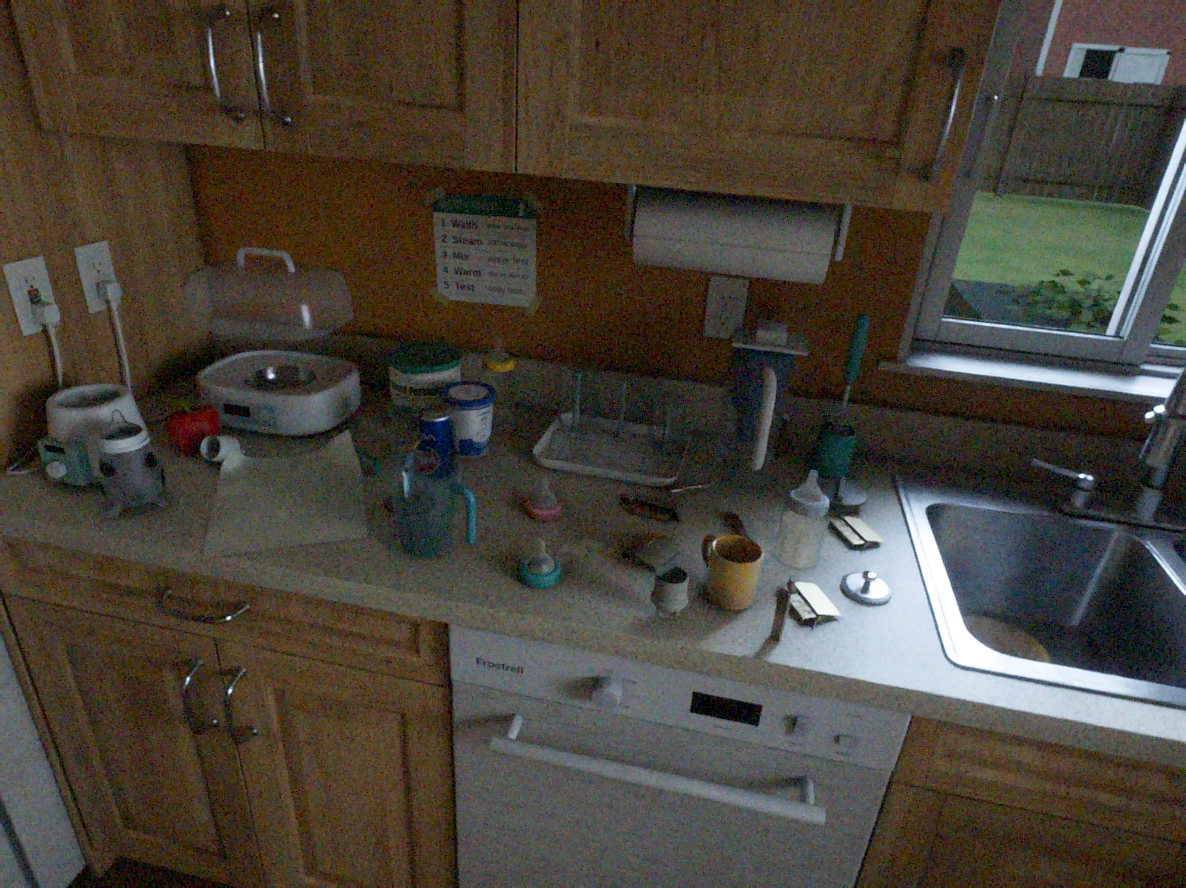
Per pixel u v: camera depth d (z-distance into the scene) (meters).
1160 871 0.950
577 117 0.987
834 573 1.069
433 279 1.468
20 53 1.109
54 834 1.421
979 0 0.841
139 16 1.048
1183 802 0.904
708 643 0.921
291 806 1.291
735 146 0.957
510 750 1.004
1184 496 1.321
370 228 1.451
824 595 1.012
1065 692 0.882
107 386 1.192
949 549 1.296
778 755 0.988
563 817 1.129
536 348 1.484
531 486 1.237
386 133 1.043
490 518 1.142
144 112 1.105
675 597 0.918
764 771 1.005
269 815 1.305
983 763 0.944
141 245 1.390
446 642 1.042
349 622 1.069
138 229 1.377
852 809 1.000
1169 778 0.898
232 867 1.399
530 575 0.994
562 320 1.448
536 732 1.064
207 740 1.251
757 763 1.001
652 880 1.147
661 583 0.915
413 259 1.459
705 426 1.457
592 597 0.987
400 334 1.534
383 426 1.402
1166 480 1.212
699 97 0.944
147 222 1.395
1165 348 1.382
